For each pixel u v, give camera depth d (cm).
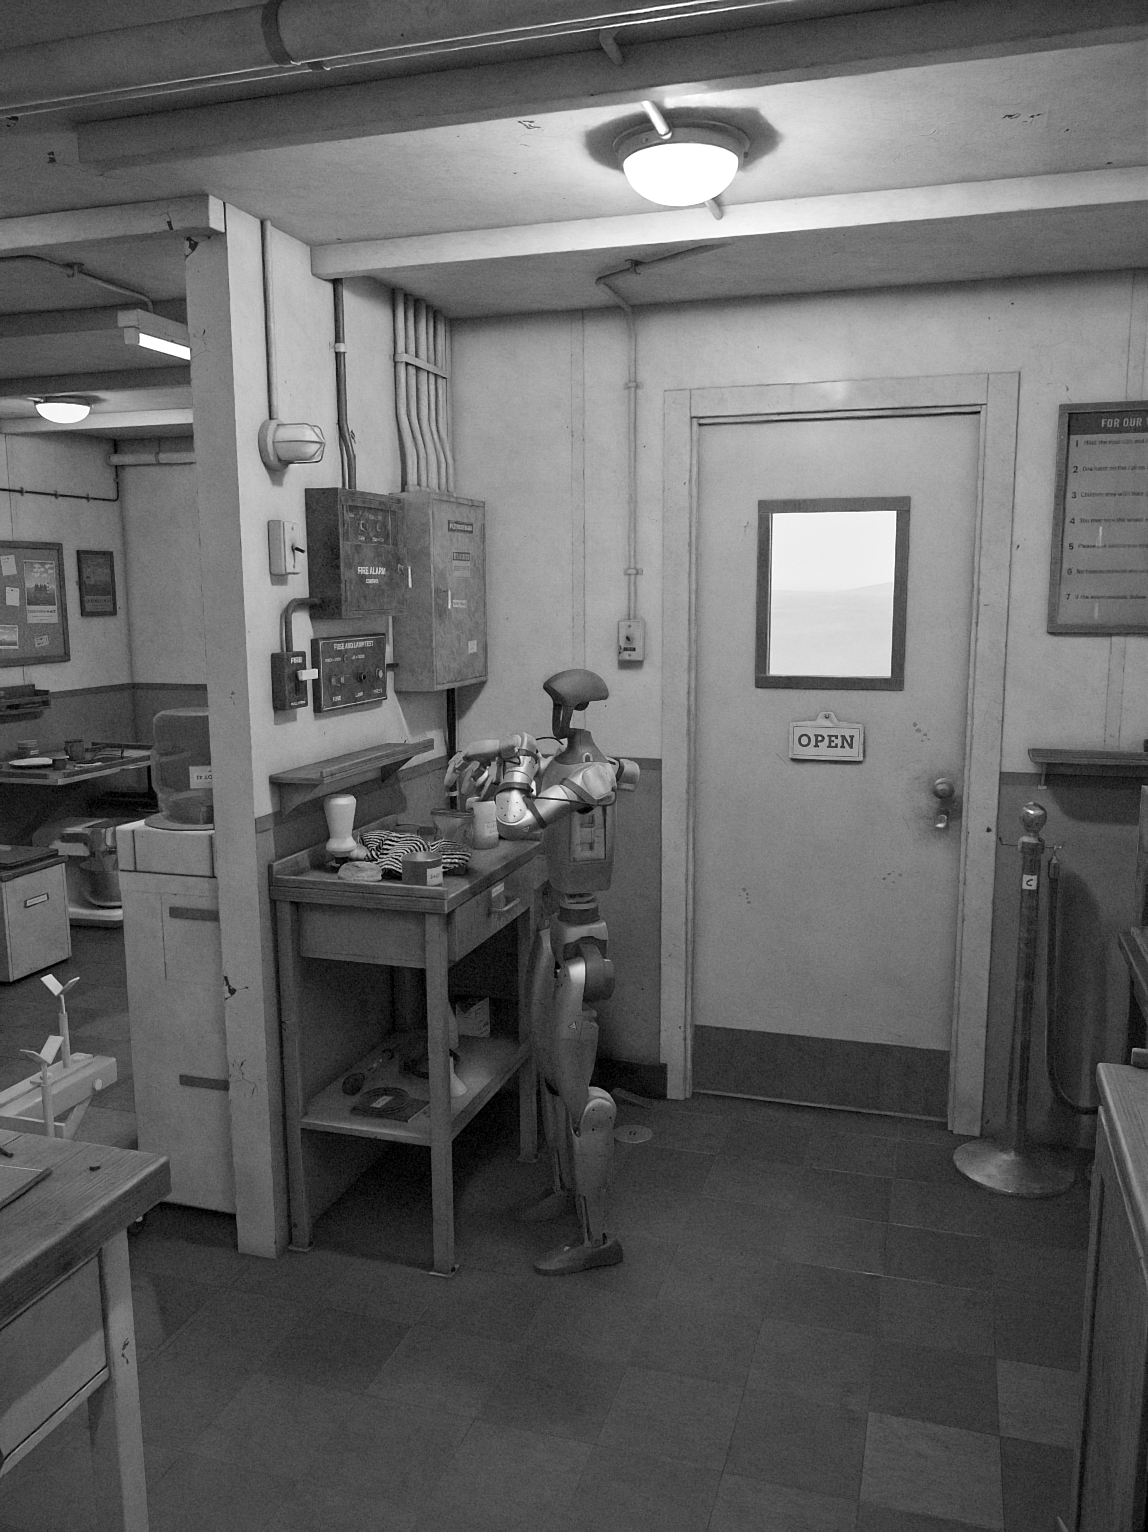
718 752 337.8
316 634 274.5
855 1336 240.5
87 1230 118.9
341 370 276.9
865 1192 297.9
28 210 237.8
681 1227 282.0
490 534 343.6
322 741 279.2
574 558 337.0
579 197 232.2
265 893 258.4
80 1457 207.5
